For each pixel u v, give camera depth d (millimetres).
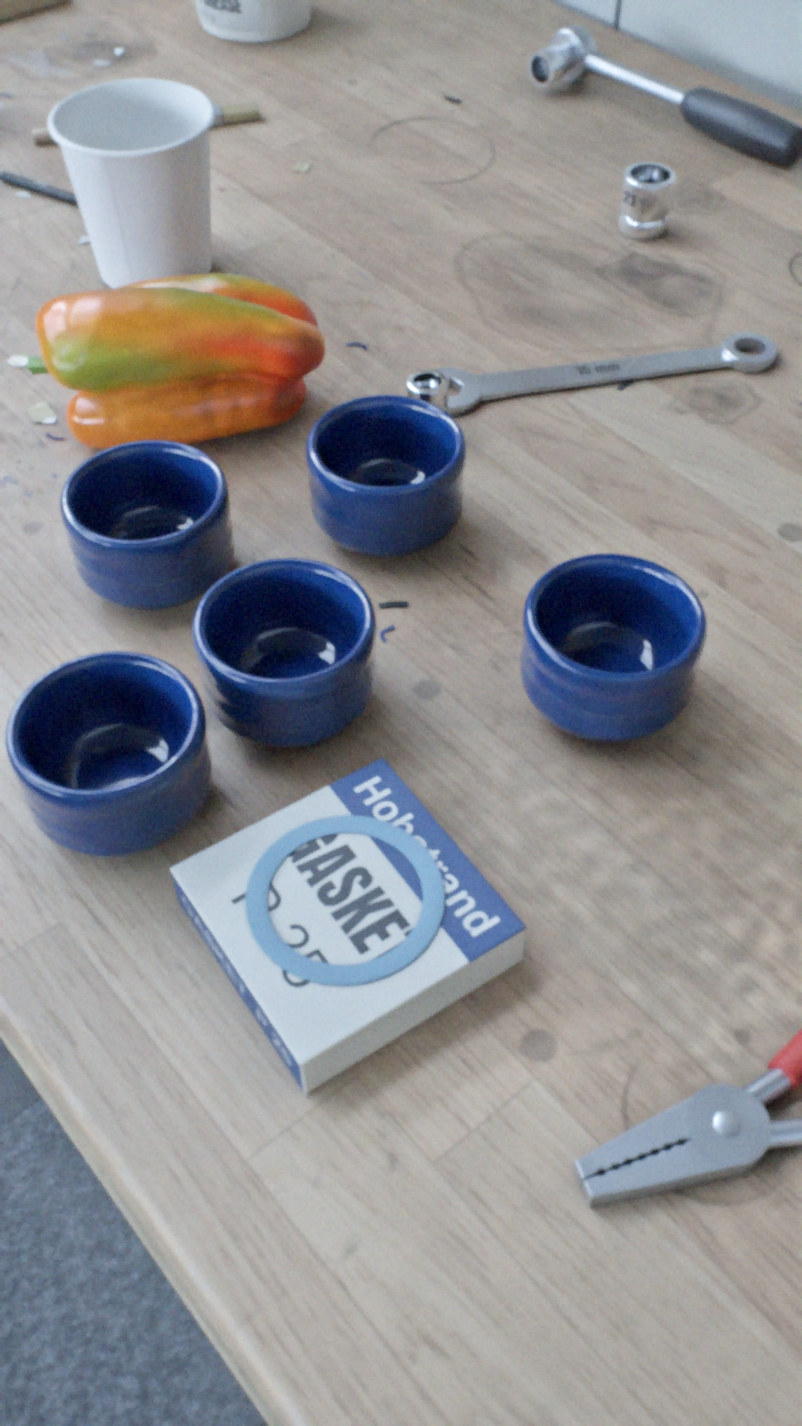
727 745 521
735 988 450
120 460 568
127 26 975
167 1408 1176
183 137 728
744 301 733
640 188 751
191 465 568
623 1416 363
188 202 697
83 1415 1172
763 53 902
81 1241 1272
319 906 446
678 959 458
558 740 523
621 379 680
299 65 932
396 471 612
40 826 473
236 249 767
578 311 726
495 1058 433
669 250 768
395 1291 384
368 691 509
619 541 601
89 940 462
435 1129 417
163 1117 419
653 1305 382
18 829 493
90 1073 429
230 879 453
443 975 428
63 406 667
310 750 519
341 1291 384
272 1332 377
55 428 655
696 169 833
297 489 624
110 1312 1229
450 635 561
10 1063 1394
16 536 602
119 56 941
